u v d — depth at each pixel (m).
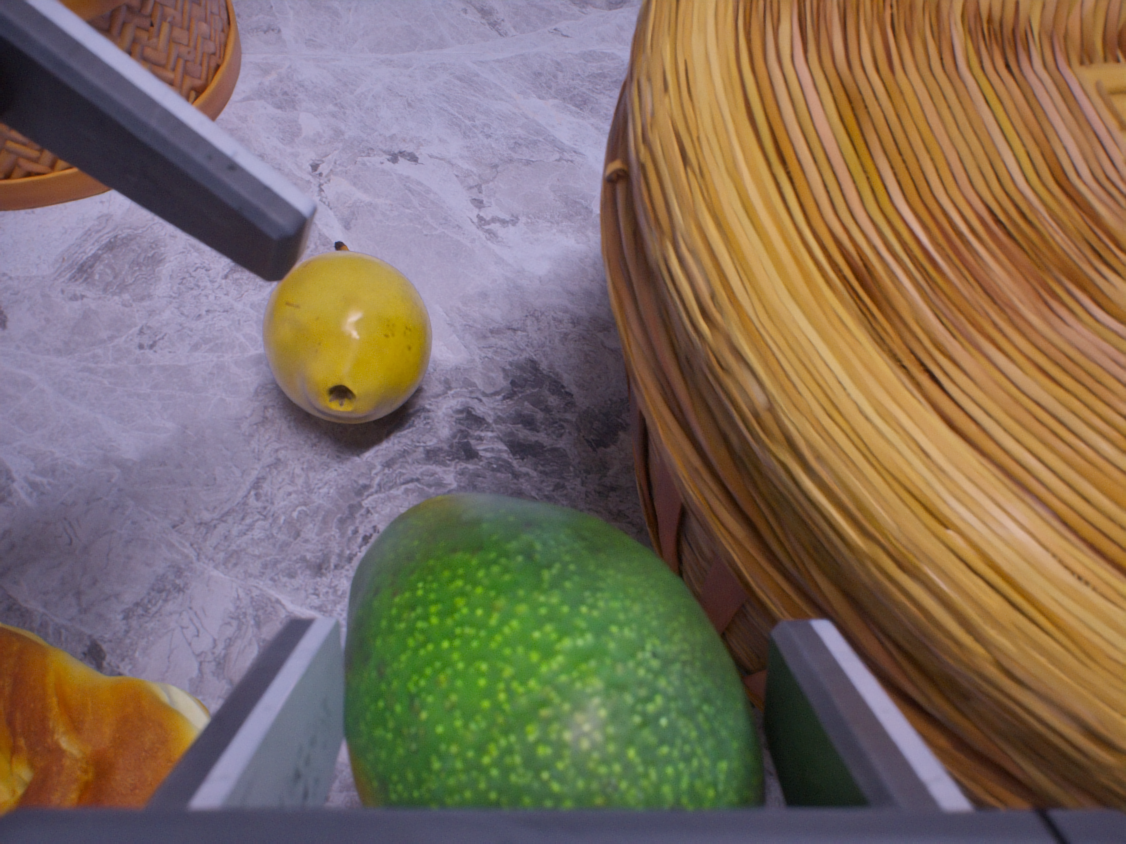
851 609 0.164
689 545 0.252
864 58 0.185
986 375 0.150
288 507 0.367
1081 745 0.137
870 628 0.162
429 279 0.432
